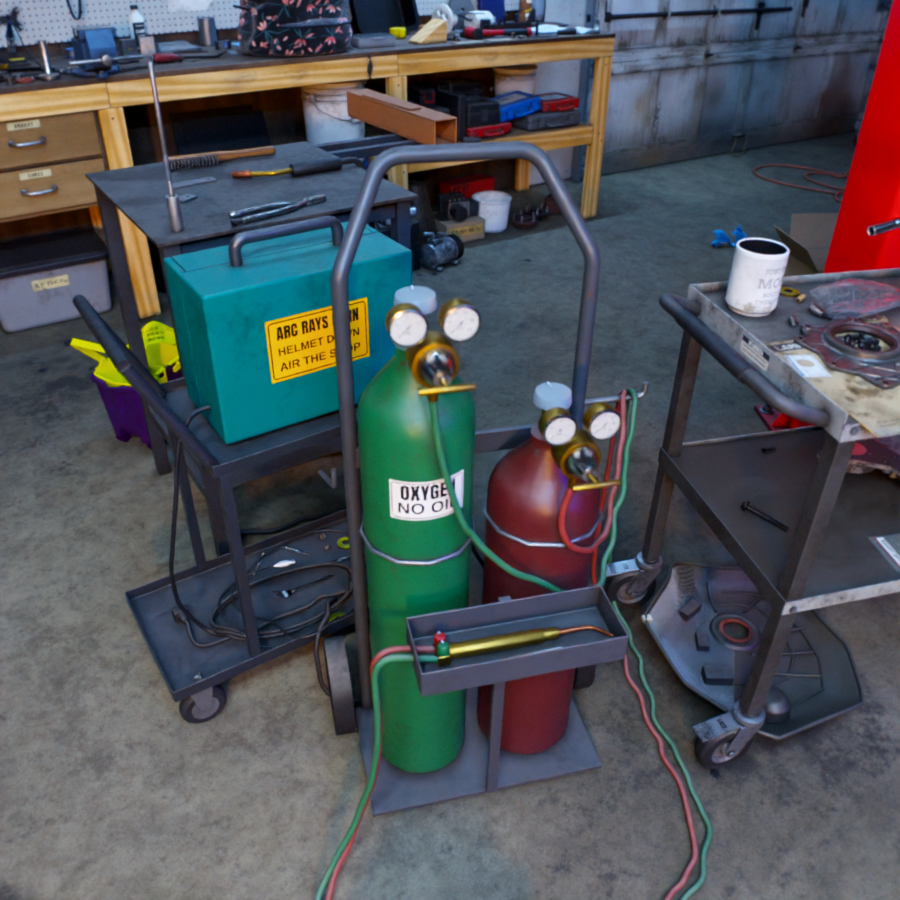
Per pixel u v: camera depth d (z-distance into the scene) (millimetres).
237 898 1425
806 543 1330
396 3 3894
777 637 1454
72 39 2898
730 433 2720
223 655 1721
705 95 5470
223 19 3582
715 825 1553
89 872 1455
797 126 6152
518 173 4891
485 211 4245
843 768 1658
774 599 1433
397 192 1883
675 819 1564
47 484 2431
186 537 2241
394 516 1235
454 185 4317
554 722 1597
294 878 1458
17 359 3088
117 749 1675
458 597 1366
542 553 1331
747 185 5168
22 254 3267
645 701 1801
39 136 2874
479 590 2087
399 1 3898
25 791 1587
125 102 2963
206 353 1401
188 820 1547
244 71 3148
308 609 1838
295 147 2220
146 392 1281
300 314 1435
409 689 1450
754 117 5850
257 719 1746
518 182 4921
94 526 2272
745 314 1510
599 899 1433
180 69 3014
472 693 1765
